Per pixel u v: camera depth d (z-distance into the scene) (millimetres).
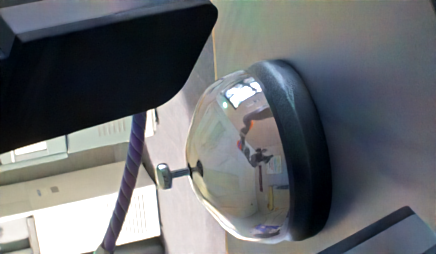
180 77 147
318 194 390
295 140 388
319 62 381
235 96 397
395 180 335
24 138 130
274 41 425
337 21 356
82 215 4921
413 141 316
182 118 4255
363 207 367
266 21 430
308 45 388
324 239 414
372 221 361
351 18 344
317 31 376
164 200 4977
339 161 381
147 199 5018
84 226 4952
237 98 396
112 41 127
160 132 4742
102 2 126
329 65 372
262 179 385
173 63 142
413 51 304
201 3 136
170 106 4428
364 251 110
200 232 4360
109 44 127
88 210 4921
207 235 4245
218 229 4040
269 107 389
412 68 307
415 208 324
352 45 348
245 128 388
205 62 3723
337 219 395
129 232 5063
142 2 130
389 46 319
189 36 140
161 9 130
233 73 415
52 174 5217
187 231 4610
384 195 346
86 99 133
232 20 476
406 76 312
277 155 384
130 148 1602
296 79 399
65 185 5041
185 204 4535
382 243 113
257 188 387
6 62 117
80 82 129
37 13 119
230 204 397
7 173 5119
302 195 393
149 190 5000
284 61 418
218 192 399
